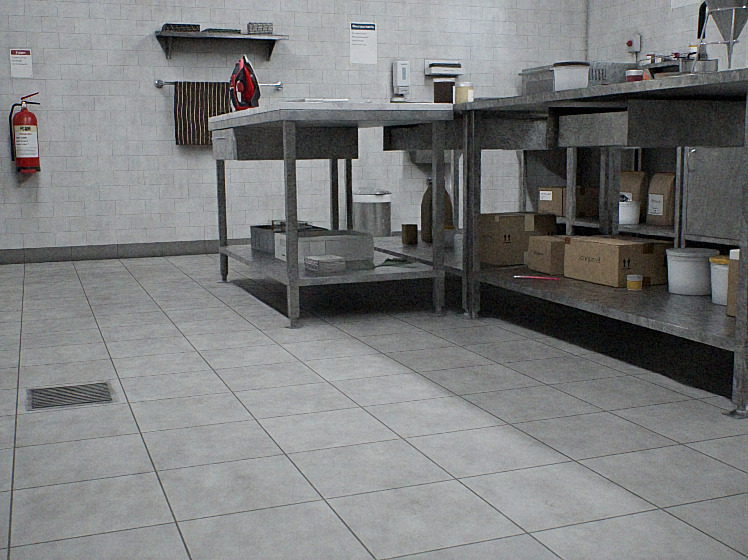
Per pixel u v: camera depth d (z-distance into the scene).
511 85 7.026
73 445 2.183
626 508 1.759
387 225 6.511
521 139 4.436
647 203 6.012
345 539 1.634
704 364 2.925
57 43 5.817
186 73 6.132
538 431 2.249
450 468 1.994
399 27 6.635
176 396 2.615
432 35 6.736
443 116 3.707
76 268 5.620
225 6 6.167
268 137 4.367
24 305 4.246
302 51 6.399
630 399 2.527
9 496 1.859
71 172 5.951
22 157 5.680
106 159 6.019
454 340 3.344
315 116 3.513
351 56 6.531
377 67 6.615
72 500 1.834
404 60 6.683
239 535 1.657
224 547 1.607
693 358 3.011
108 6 5.898
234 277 5.124
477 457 2.064
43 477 1.967
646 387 2.652
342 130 4.496
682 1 6.139
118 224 6.102
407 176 6.813
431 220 4.920
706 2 2.616
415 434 2.237
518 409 2.442
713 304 2.895
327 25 6.439
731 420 2.320
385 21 6.591
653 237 6.587
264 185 6.428
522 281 3.455
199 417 2.404
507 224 3.898
